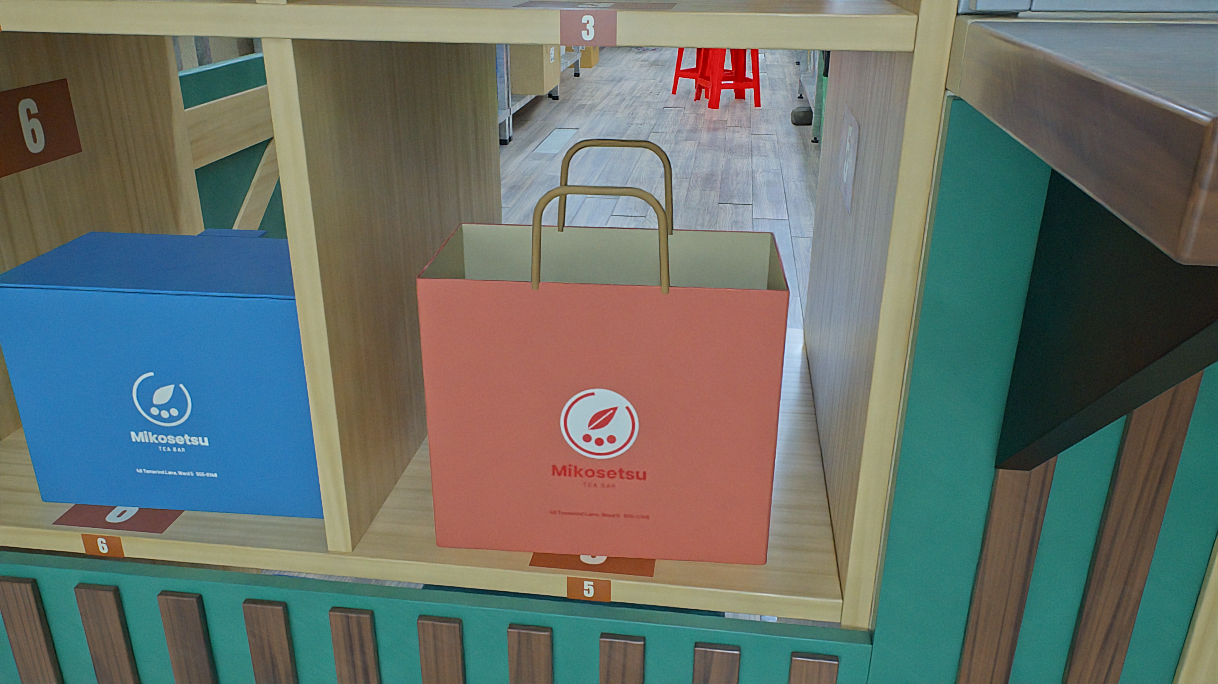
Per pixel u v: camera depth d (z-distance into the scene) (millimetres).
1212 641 559
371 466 685
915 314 527
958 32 465
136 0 528
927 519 562
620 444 620
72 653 702
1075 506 546
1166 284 340
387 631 653
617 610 632
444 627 635
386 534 679
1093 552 553
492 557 655
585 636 631
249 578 661
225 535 677
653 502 635
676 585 628
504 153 4482
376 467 695
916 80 485
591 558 653
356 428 652
